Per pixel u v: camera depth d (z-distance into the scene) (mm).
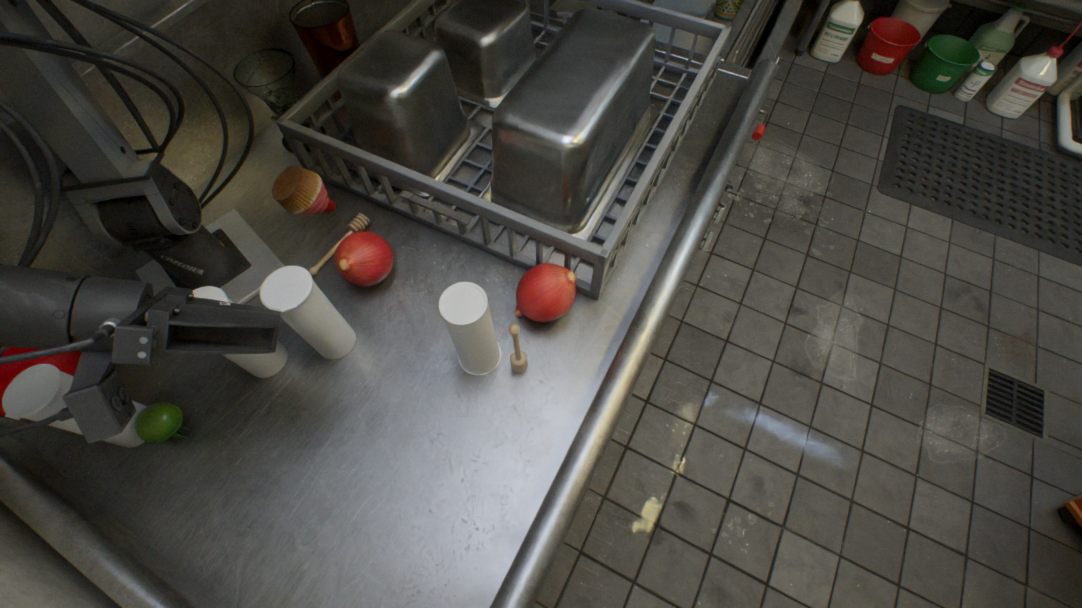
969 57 2102
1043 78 1914
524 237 667
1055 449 1396
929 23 2191
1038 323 1601
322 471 525
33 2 492
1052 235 1762
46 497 463
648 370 1531
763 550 1280
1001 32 2085
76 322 325
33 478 476
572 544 1291
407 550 487
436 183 594
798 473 1376
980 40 2134
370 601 465
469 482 519
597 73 602
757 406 1471
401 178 613
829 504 1333
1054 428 1426
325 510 506
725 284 1682
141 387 573
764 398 1483
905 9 2189
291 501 510
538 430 546
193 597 441
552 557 440
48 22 510
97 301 332
